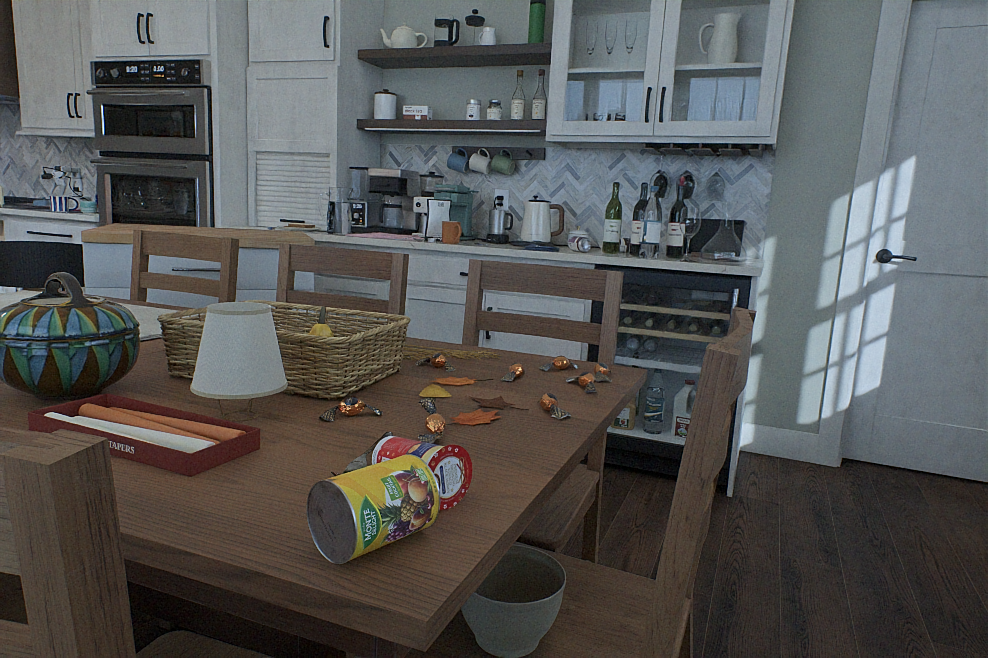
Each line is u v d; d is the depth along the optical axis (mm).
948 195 2971
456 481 756
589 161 3398
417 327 3189
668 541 783
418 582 602
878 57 2884
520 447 954
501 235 3304
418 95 3706
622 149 3330
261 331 978
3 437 380
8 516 382
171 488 767
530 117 3489
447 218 3228
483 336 3067
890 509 2724
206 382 959
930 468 3127
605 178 3380
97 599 388
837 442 3140
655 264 2712
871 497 2831
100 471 379
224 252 2109
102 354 1033
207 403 1079
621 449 2924
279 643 1273
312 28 3425
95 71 3672
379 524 618
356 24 3500
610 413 1153
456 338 3121
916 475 3116
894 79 2874
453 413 1093
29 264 3034
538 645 1016
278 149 3589
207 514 710
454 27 3577
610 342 1680
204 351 966
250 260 2562
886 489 2927
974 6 2847
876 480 3023
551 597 952
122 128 3679
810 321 3129
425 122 3439
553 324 1751
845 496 2824
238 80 3564
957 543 2468
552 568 1051
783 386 3210
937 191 2983
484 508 755
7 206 4408
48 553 368
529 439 989
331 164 3481
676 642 1043
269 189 3673
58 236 3937
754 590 2068
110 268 2416
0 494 381
